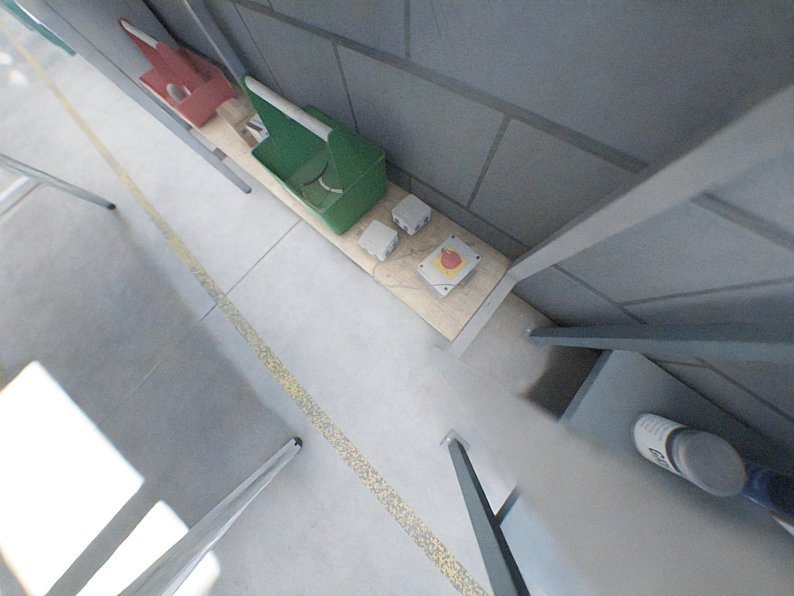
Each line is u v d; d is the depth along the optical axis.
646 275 0.298
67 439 0.661
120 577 0.538
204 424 0.626
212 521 0.324
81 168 1.057
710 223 0.207
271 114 0.452
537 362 0.573
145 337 0.732
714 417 0.311
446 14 0.222
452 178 0.425
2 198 0.704
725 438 0.302
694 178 0.153
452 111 0.309
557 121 0.232
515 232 0.422
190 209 0.878
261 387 0.638
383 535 0.505
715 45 0.136
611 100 0.190
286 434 0.594
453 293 0.452
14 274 0.900
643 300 0.335
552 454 0.080
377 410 0.586
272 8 0.381
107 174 1.015
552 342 0.505
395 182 0.596
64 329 0.784
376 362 0.622
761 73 0.132
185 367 0.684
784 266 0.193
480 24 0.210
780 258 0.190
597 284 0.377
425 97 0.320
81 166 1.061
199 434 0.620
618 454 0.313
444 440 0.543
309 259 0.742
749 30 0.125
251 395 0.635
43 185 0.753
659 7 0.139
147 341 0.727
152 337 0.729
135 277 0.812
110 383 0.699
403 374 0.604
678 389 0.326
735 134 0.126
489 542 0.269
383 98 0.378
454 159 0.381
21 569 0.569
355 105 0.445
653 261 0.276
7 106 1.364
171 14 0.703
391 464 0.546
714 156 0.138
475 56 0.235
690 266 0.250
